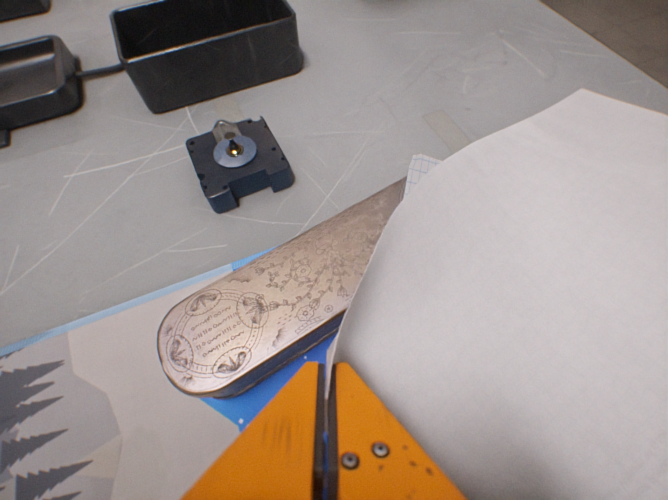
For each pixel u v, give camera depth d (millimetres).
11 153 253
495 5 334
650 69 1706
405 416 125
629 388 131
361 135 252
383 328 120
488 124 255
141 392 166
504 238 151
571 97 236
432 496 57
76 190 234
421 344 129
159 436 156
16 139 260
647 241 156
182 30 291
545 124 207
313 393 80
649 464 120
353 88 279
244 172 213
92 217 222
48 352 176
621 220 163
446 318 133
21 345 179
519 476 124
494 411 130
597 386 133
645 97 264
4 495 147
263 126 233
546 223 160
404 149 244
